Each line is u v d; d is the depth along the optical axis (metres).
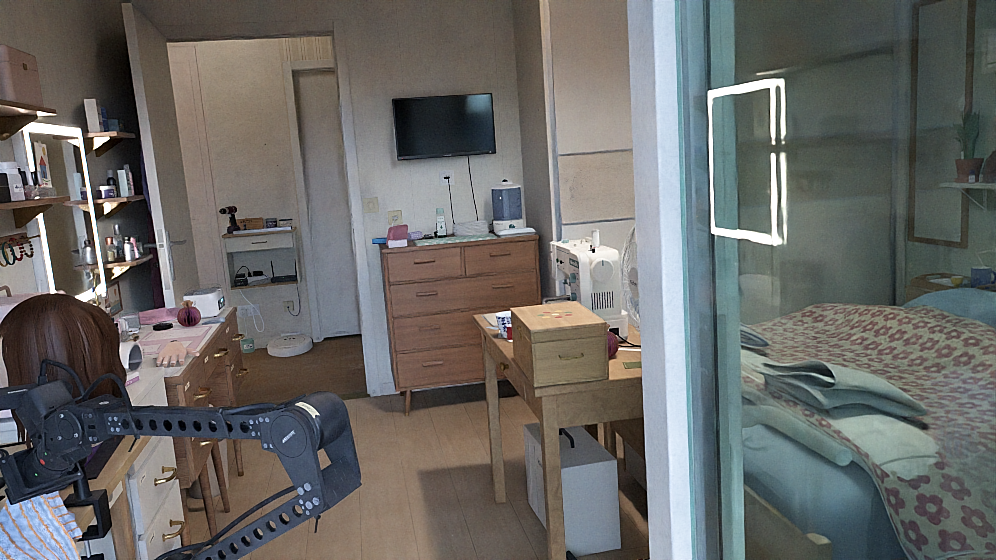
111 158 3.344
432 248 3.936
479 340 4.064
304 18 4.112
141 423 1.120
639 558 2.528
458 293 4.006
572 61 3.811
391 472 3.367
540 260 4.224
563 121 3.847
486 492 3.100
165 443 2.175
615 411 2.060
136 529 1.900
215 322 3.015
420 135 4.199
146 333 2.921
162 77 3.716
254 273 5.740
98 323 1.361
